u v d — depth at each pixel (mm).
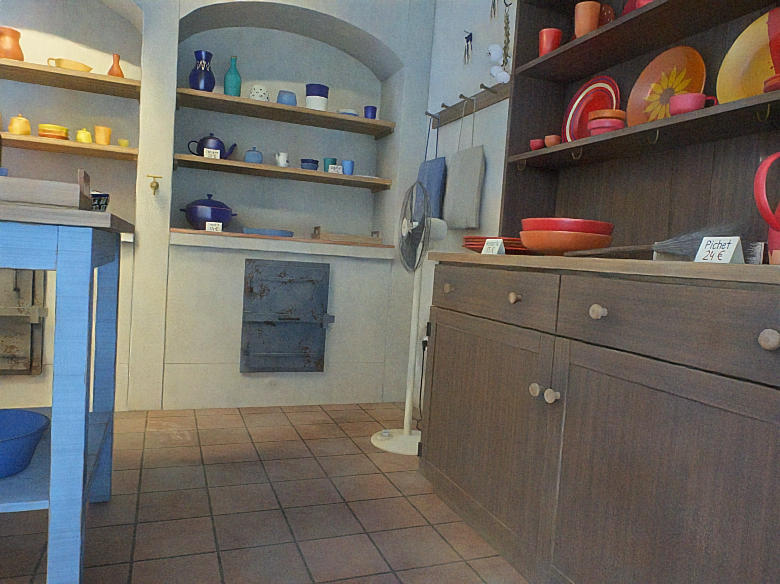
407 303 3299
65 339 1104
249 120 3254
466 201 2641
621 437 1167
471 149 2641
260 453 2345
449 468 1845
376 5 3088
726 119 1299
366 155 3529
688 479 1016
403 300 3288
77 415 1123
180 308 2847
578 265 1280
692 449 1011
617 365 1177
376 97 3521
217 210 2948
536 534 1403
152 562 1496
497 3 2566
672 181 1632
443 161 2927
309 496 1965
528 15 2010
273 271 2950
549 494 1363
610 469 1191
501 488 1563
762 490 891
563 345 1338
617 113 1621
